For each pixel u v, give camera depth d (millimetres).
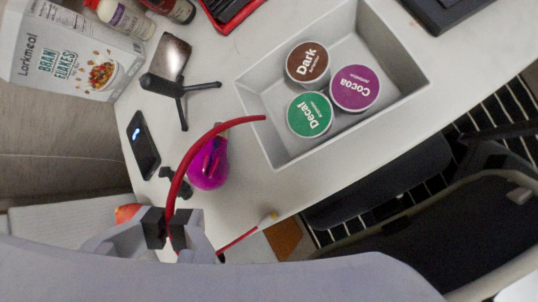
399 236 306
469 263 175
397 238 304
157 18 378
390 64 180
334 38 206
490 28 142
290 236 852
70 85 317
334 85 172
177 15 296
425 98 177
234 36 279
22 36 178
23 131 436
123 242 71
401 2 184
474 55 153
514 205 179
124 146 407
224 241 276
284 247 760
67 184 820
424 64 176
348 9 173
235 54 276
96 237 62
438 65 170
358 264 59
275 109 243
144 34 363
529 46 123
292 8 240
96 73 334
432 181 737
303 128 183
